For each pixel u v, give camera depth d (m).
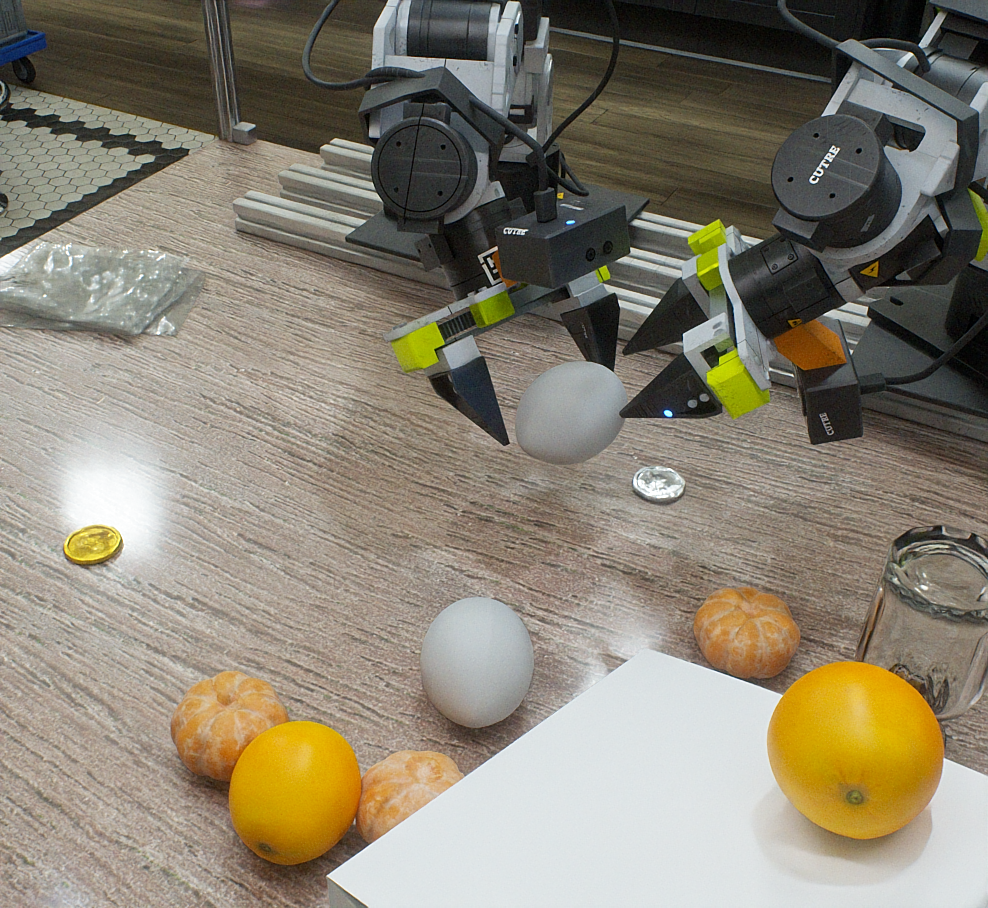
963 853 0.447
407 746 0.666
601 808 0.511
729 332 0.678
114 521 0.814
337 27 4.026
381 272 1.090
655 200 3.008
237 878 0.600
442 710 0.653
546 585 0.769
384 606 0.752
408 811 0.585
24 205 2.950
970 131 0.618
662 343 0.785
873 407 0.923
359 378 0.954
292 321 1.021
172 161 3.165
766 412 0.923
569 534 0.808
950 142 0.624
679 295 0.766
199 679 0.703
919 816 0.467
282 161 1.279
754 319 0.700
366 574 0.775
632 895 0.461
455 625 0.655
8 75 3.645
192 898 0.591
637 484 0.845
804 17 3.539
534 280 0.701
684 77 3.689
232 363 0.969
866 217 0.619
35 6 4.169
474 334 0.776
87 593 0.759
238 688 0.644
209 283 1.071
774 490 0.847
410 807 0.587
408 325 0.744
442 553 0.792
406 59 0.718
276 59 3.778
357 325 1.017
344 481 0.851
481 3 0.733
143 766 0.653
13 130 3.314
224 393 0.935
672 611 0.751
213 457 0.871
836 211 0.605
